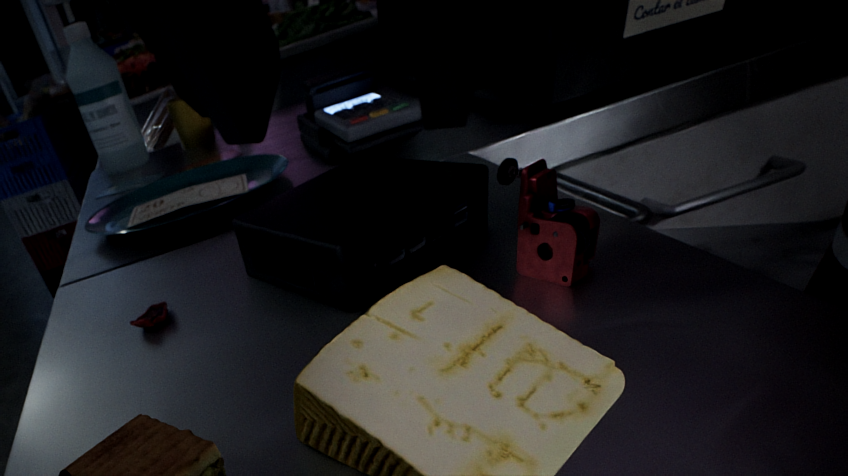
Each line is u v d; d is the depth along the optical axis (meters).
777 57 0.504
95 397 0.337
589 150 0.524
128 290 0.456
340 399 0.220
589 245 0.296
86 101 0.750
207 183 0.611
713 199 0.541
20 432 0.328
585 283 0.297
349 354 0.233
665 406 0.219
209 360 0.336
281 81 0.905
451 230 0.351
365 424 0.214
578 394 0.227
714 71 0.502
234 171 0.632
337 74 0.606
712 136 0.542
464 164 0.358
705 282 0.272
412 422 0.216
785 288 0.253
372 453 0.218
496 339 0.242
